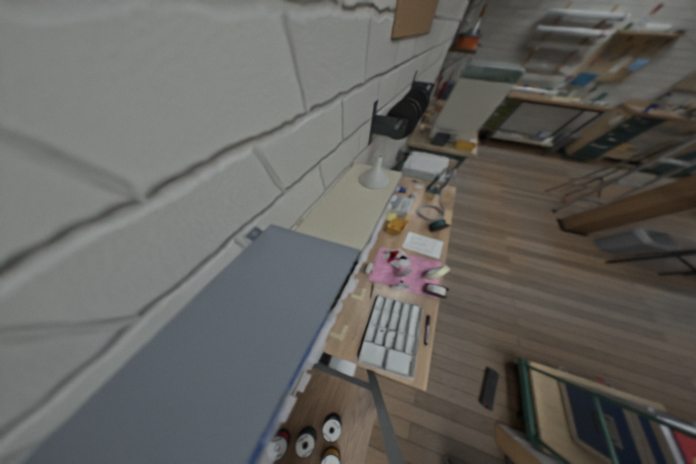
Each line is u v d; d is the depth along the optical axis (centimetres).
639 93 243.2
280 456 35.9
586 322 138.6
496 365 118.0
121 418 10.4
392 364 49.2
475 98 108.9
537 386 97.9
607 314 143.4
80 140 6.6
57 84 5.7
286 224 23.9
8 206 5.9
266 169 15.9
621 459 71.1
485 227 197.5
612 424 76.6
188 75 8.4
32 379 8.3
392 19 24.9
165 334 13.1
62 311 8.2
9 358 7.4
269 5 10.2
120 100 7.0
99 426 10.2
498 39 236.2
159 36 7.1
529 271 164.8
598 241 189.2
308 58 14.5
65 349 8.9
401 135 38.9
